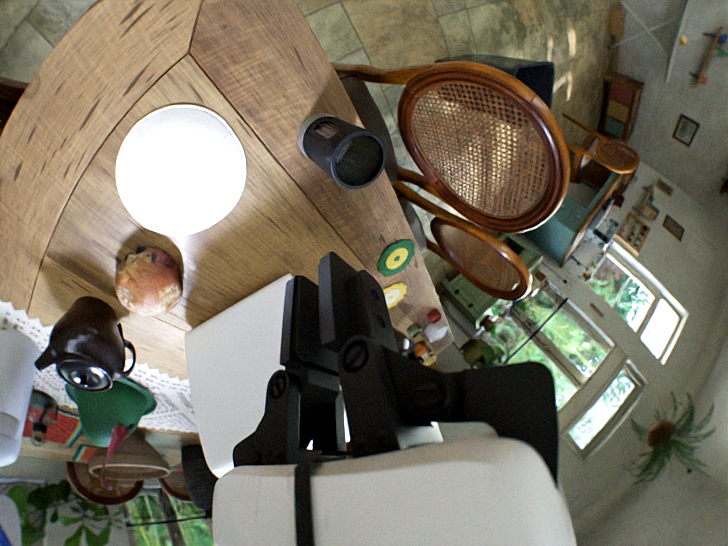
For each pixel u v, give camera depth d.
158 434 0.520
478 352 1.889
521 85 0.282
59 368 0.142
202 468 0.599
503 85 0.296
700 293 1.264
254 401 0.259
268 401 0.071
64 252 0.174
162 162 0.187
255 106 0.229
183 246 0.283
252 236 0.334
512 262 0.653
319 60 0.226
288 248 0.381
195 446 0.663
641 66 1.351
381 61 0.908
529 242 2.731
